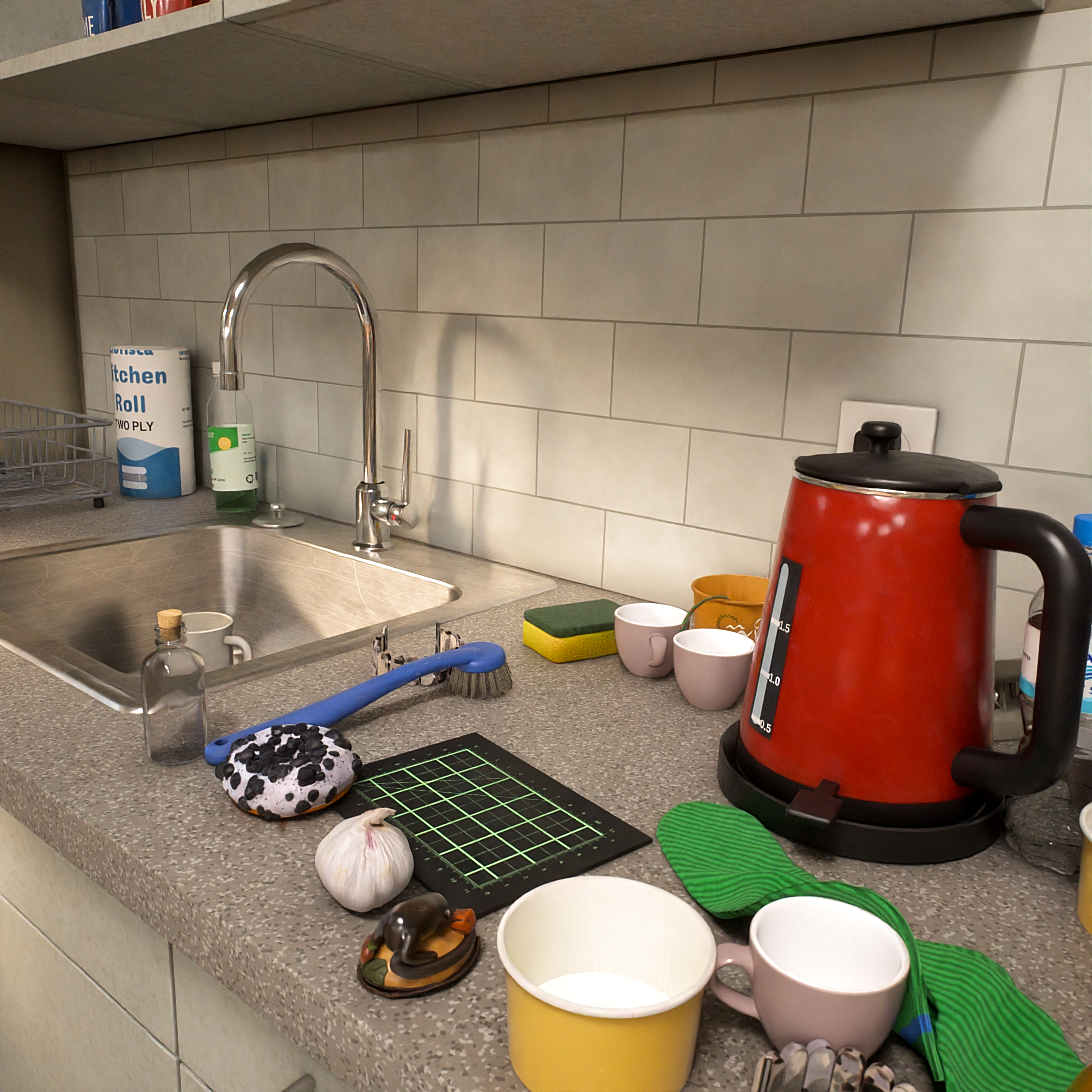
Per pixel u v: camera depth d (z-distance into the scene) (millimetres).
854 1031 388
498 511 1178
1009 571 816
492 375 1149
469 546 1220
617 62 937
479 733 720
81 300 1749
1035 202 760
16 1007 839
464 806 608
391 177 1203
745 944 482
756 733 620
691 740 721
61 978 760
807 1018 390
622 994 442
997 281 786
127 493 1490
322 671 828
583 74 991
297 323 1367
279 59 974
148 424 1459
